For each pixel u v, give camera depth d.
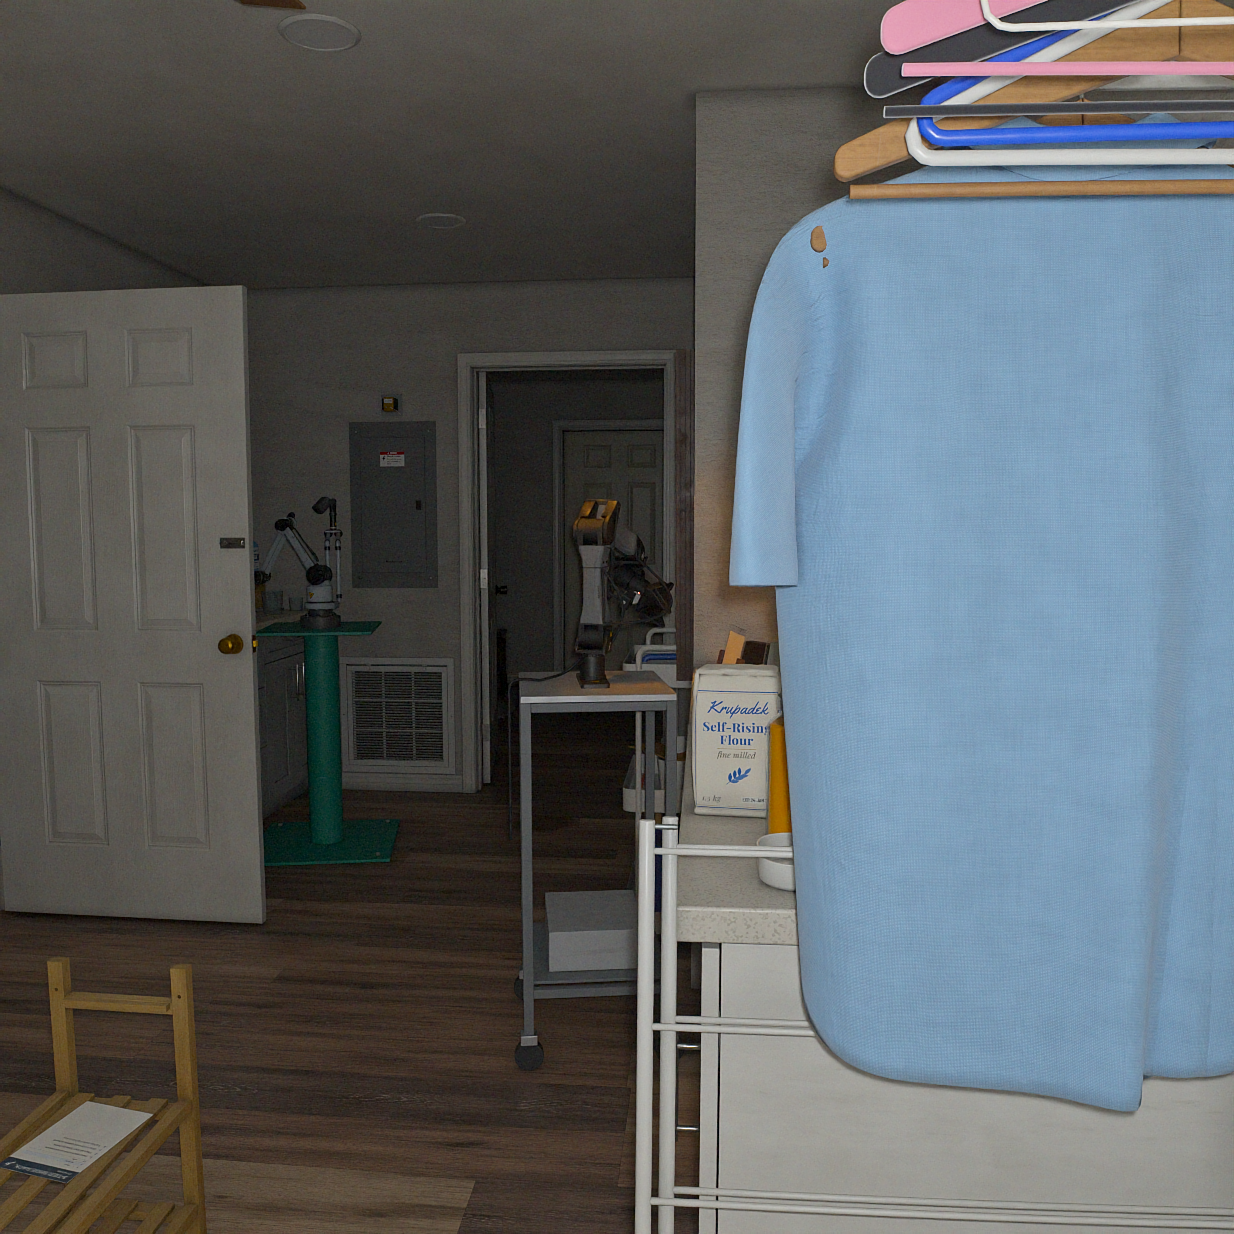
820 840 0.856
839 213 0.803
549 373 7.786
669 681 3.009
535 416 8.214
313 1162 2.097
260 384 4.982
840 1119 1.051
